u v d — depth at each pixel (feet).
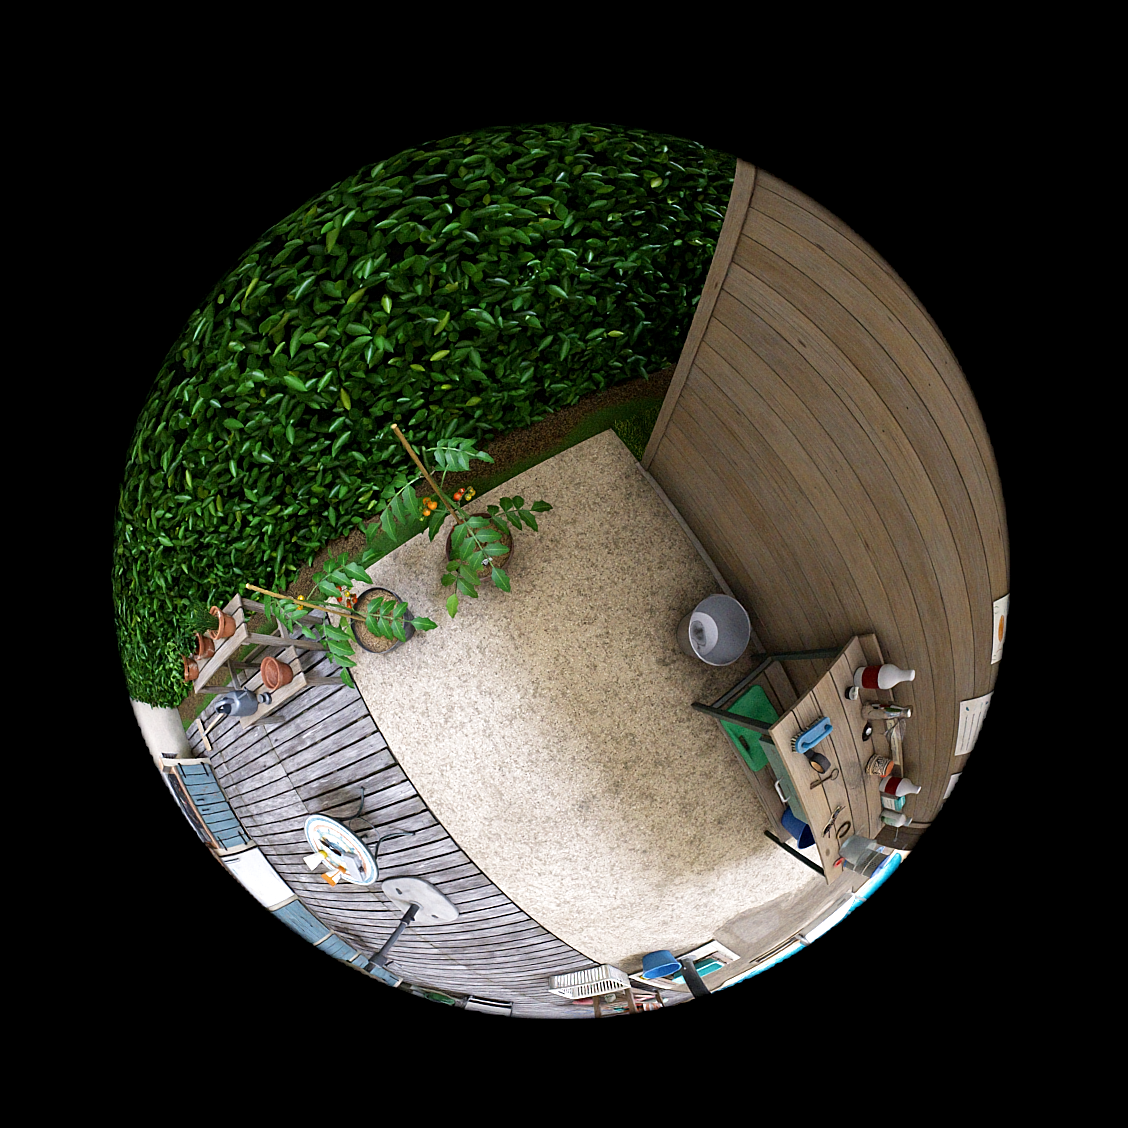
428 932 3.779
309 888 3.709
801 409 2.425
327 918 3.337
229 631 2.957
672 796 4.831
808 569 3.474
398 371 3.700
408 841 4.537
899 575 2.074
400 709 5.193
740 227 1.381
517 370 4.932
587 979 2.964
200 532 3.158
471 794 4.864
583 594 5.645
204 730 4.651
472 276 2.847
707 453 4.245
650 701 5.243
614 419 6.443
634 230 2.981
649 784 4.902
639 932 3.919
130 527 1.227
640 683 5.313
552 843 4.641
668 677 5.327
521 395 5.458
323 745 4.938
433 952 3.497
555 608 5.595
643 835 4.653
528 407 5.854
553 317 4.108
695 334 2.983
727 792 4.795
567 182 1.919
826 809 2.343
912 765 1.937
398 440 4.772
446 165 1.069
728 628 5.137
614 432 6.346
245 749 4.764
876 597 2.490
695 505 5.275
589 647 5.453
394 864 4.352
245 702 3.513
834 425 2.152
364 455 4.695
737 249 1.668
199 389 1.468
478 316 3.413
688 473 4.944
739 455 3.682
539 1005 2.461
